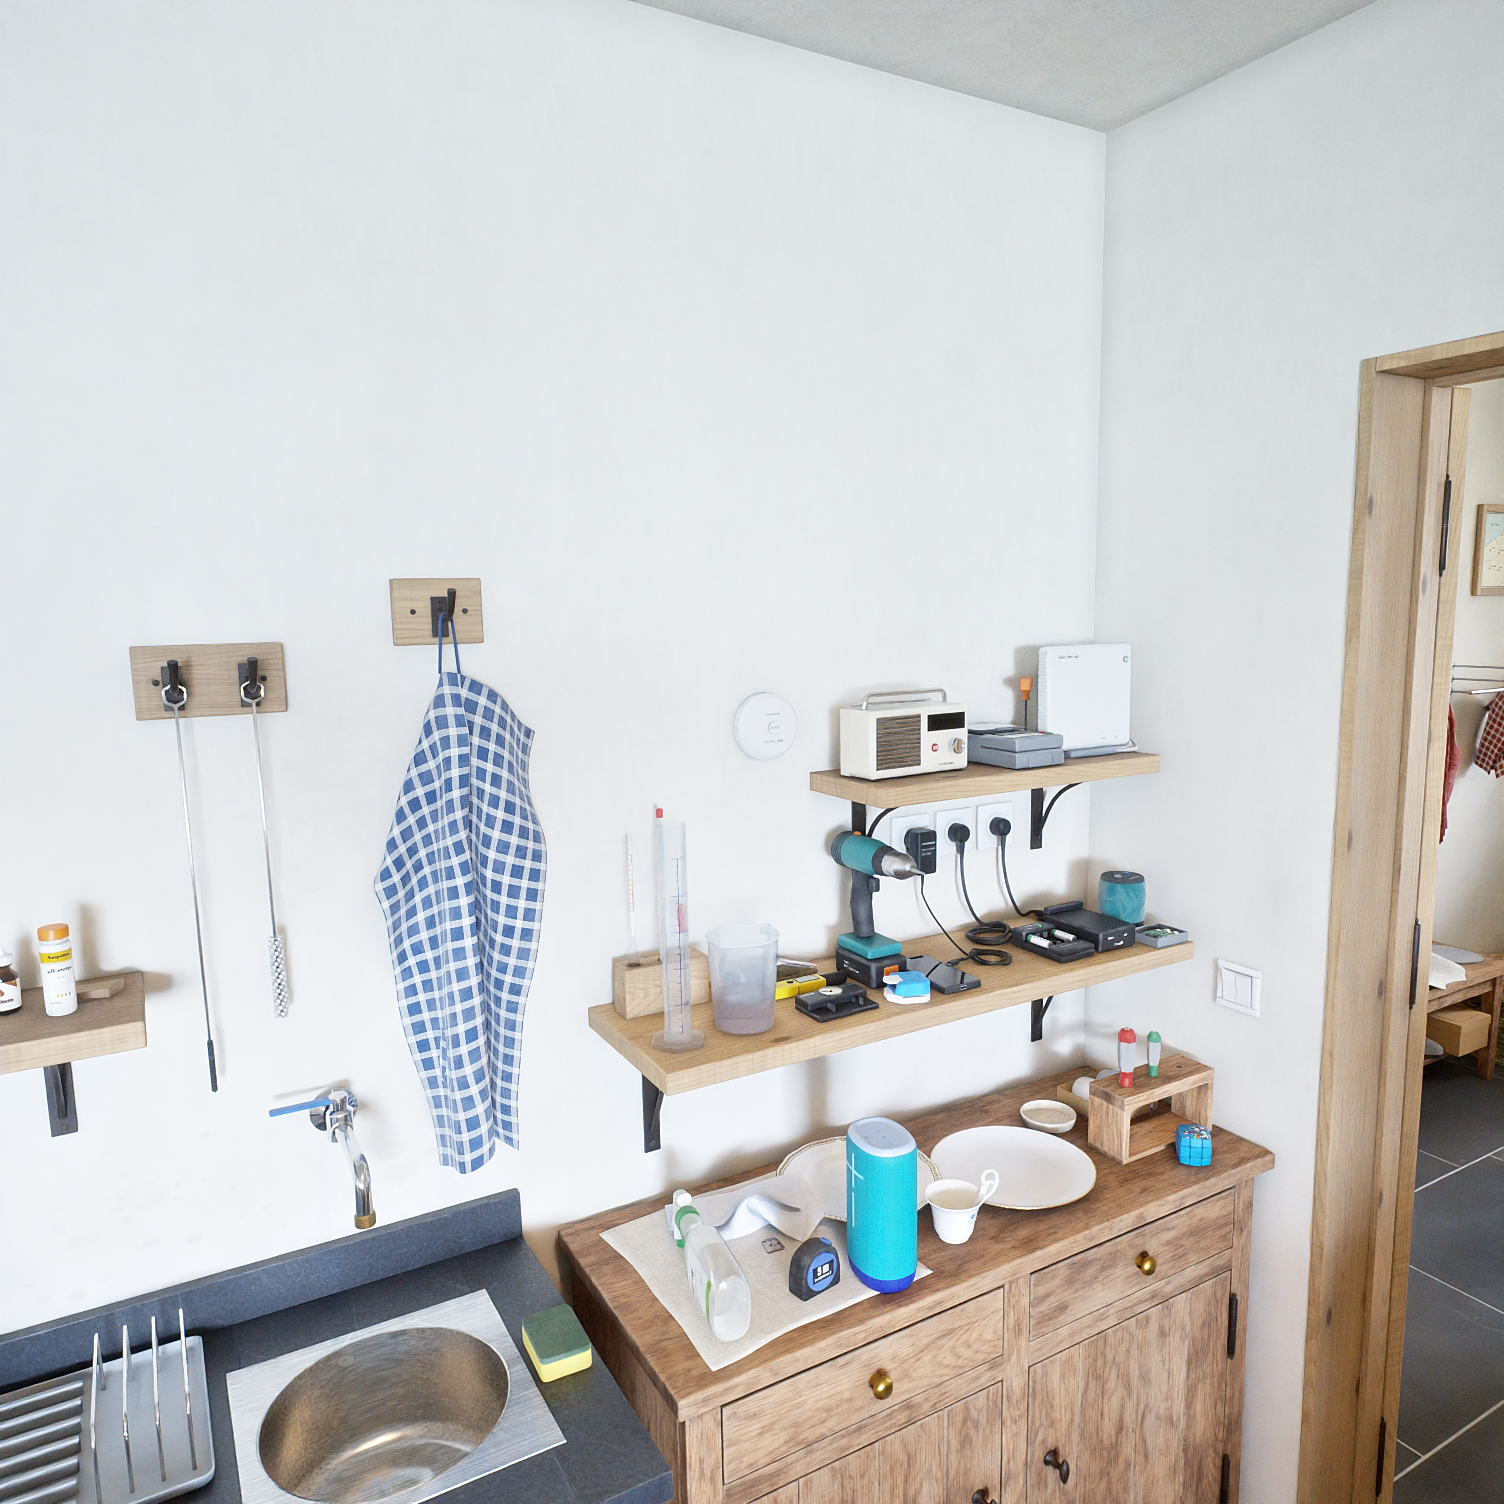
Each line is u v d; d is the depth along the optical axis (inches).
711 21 63.15
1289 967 72.32
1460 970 152.27
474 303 58.52
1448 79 59.31
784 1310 58.50
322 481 55.76
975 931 79.44
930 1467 62.31
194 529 53.14
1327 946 69.84
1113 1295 68.74
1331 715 68.26
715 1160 72.48
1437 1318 107.79
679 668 67.06
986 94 72.88
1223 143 71.31
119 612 51.96
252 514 54.33
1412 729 69.18
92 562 51.19
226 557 53.97
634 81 61.51
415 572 58.57
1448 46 59.17
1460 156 59.13
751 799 70.71
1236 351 71.79
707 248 64.85
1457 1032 153.61
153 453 51.92
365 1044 60.08
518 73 58.31
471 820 59.47
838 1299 59.35
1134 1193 69.44
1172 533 77.38
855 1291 60.01
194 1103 56.07
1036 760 72.50
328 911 58.30
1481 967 156.06
